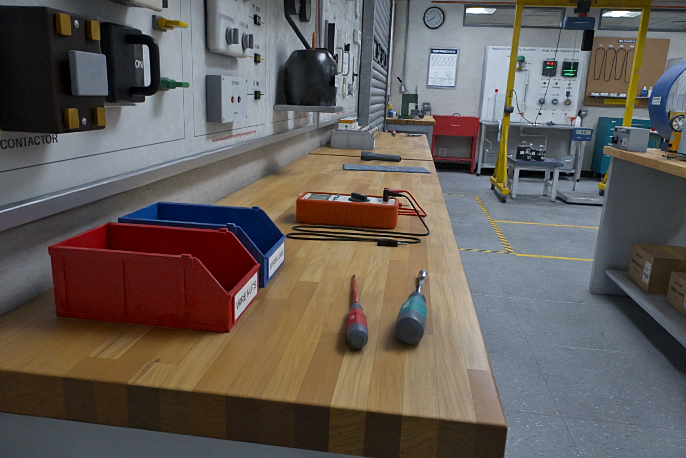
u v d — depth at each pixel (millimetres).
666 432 1912
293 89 1447
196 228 646
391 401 424
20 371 446
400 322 514
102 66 522
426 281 703
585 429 1909
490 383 457
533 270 3681
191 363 469
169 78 824
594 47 8002
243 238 644
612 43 7957
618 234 3177
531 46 8136
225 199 1168
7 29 467
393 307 612
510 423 1926
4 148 500
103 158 663
